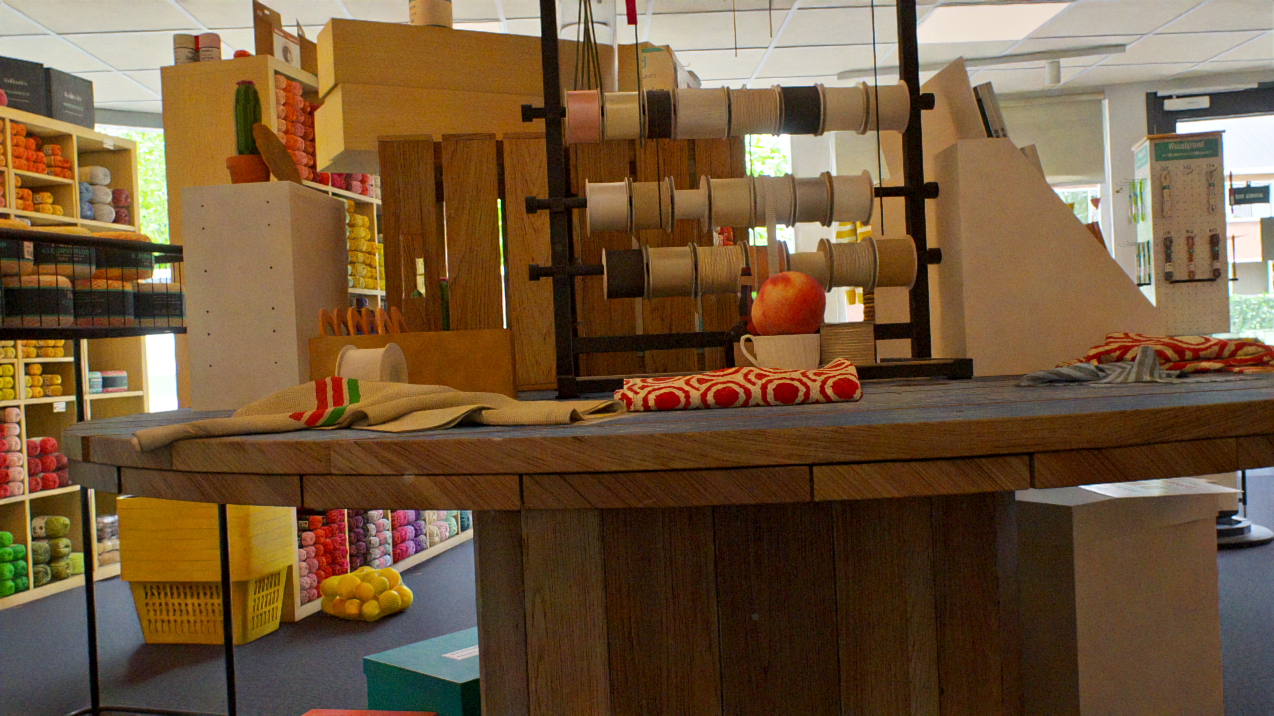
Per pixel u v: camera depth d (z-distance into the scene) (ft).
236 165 6.037
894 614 4.534
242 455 3.185
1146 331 5.510
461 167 6.293
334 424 3.720
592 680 4.635
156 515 11.092
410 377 4.734
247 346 5.639
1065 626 5.960
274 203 5.616
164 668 10.351
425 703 6.780
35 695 9.667
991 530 4.886
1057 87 22.099
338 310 4.993
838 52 18.700
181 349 12.213
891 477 2.755
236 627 11.064
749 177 5.534
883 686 4.513
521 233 6.339
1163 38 18.765
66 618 12.671
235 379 5.647
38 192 14.931
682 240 6.464
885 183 6.652
